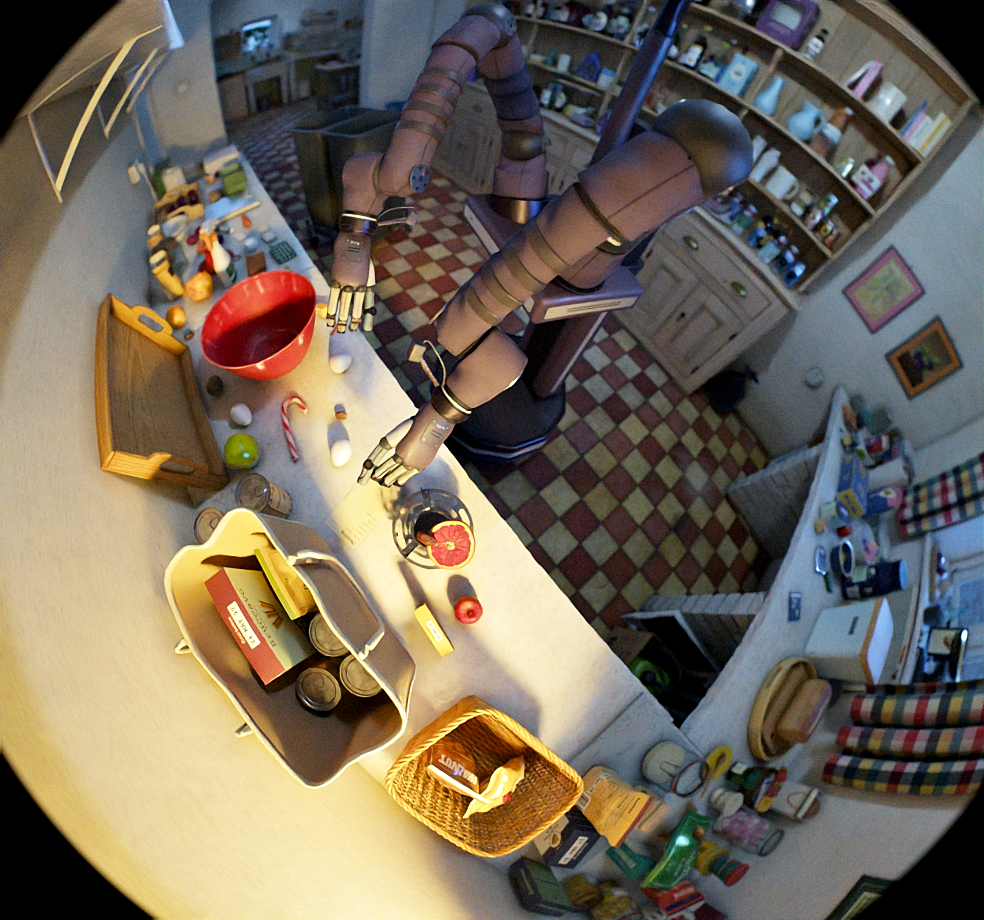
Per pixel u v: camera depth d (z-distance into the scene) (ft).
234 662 1.061
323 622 1.458
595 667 1.982
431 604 1.948
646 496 5.482
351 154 3.831
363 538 2.002
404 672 1.361
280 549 1.129
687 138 0.579
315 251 6.050
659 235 5.049
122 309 1.338
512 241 0.991
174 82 2.219
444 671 1.801
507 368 1.405
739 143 0.534
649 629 4.458
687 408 6.466
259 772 0.749
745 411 6.637
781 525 5.022
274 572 1.327
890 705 1.127
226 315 1.976
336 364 2.271
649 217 0.769
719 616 3.138
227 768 0.623
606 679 1.959
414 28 4.878
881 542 2.850
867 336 3.558
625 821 1.109
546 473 5.234
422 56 6.018
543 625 2.035
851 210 2.647
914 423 3.252
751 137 3.189
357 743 0.994
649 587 4.874
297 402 2.192
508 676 1.863
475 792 1.181
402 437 1.530
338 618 1.177
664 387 6.522
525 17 3.369
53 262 0.573
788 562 2.706
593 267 1.947
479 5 0.776
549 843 1.208
